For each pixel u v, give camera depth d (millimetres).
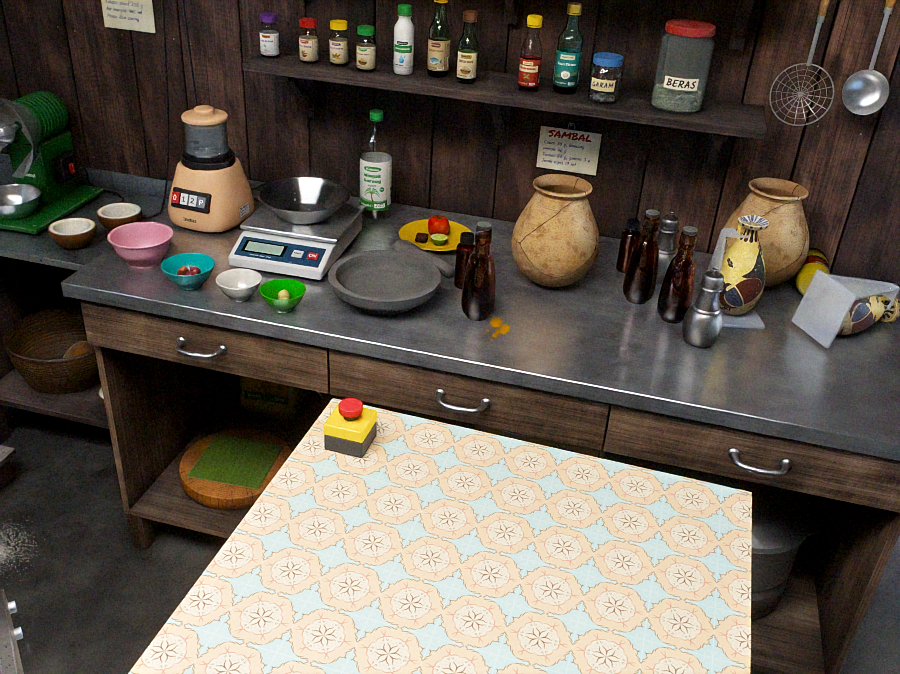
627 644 1159
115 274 1931
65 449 2649
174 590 2207
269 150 2393
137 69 2377
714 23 1946
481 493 1398
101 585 2207
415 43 2143
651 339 1822
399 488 1397
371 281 1914
